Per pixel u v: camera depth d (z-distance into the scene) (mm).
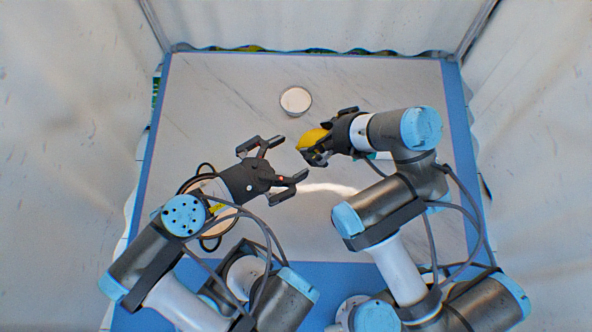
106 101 885
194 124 1093
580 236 671
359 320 705
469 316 504
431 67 1185
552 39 747
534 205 799
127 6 958
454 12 1060
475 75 1109
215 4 1031
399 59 1195
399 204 516
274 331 522
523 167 869
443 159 1062
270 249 575
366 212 506
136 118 1029
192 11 1059
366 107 1124
